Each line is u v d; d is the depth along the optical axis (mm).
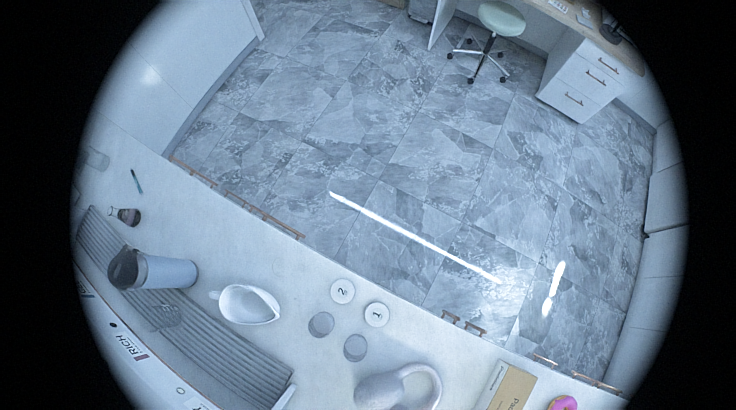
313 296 649
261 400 575
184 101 1591
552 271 1558
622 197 1681
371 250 1574
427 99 1807
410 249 1578
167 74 1344
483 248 1585
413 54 1901
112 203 692
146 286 464
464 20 2014
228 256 666
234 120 1756
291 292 650
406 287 1530
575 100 1554
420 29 1969
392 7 2030
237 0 1481
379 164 1692
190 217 687
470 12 1927
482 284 1538
